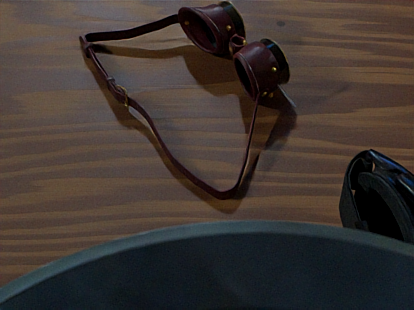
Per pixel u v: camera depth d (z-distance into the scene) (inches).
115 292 12.40
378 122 25.51
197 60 27.19
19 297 11.70
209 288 12.73
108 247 12.01
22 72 27.18
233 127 25.52
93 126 25.73
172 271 12.42
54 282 11.86
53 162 24.99
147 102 26.21
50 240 23.44
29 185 24.54
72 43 27.86
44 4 29.08
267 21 28.18
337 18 28.21
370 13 28.34
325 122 25.55
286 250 12.25
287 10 28.48
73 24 28.40
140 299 12.62
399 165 20.68
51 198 24.25
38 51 27.71
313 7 28.55
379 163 20.75
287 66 25.23
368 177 20.32
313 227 12.10
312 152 24.90
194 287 12.68
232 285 12.72
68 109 26.16
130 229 23.56
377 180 20.05
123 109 26.08
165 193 24.21
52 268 11.85
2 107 26.33
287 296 12.81
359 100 26.03
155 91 26.46
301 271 12.46
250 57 24.75
